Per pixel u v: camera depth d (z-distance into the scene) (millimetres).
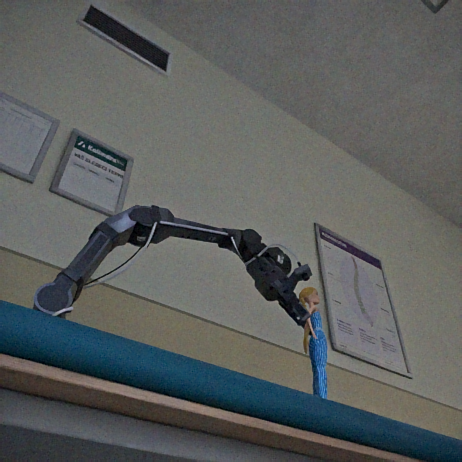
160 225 992
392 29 2559
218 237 1077
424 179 3445
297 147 2811
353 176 3092
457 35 2582
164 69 2351
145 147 1923
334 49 2654
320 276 2194
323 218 2522
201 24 2548
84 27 2119
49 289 778
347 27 2553
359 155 3270
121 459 623
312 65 2733
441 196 3585
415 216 3388
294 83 2828
